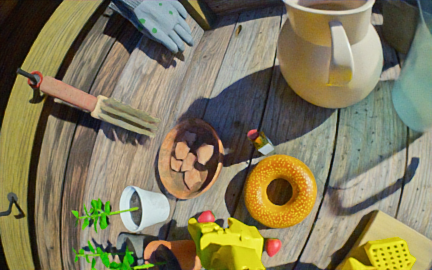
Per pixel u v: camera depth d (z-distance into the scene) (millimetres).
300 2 128
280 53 167
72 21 164
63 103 218
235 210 260
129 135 317
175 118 379
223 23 396
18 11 86
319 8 145
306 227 185
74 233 248
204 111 342
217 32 396
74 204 253
